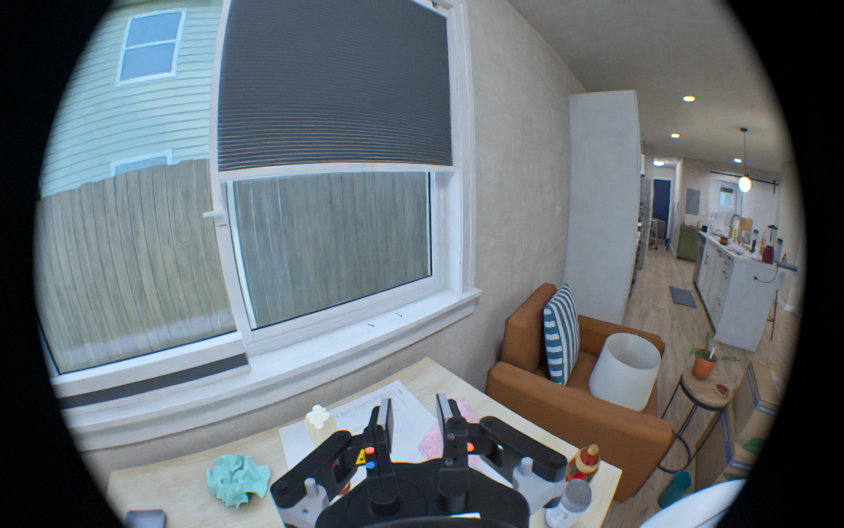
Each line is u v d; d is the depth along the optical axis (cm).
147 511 17.3
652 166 369.1
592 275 184.6
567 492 28.6
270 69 50.0
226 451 43.8
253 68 46.9
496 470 10.5
